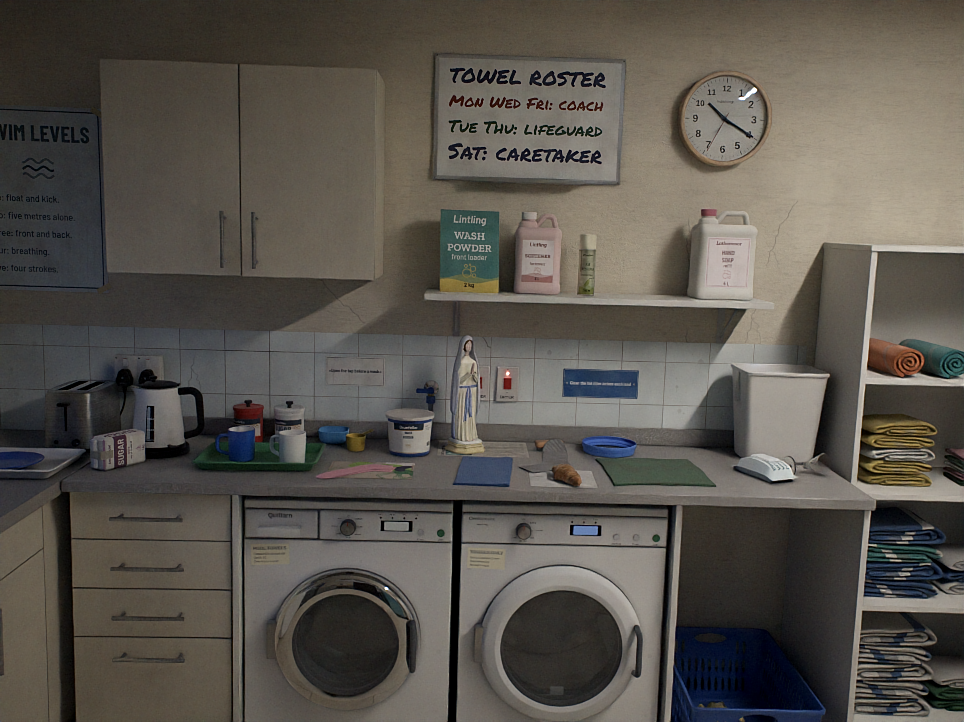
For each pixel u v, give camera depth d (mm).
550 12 3080
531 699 2788
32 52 3068
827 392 3144
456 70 3087
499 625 2750
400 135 3128
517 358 3245
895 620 3160
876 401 3284
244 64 2786
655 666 2827
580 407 3275
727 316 3239
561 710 2793
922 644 3098
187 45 3074
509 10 3077
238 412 3110
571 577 2737
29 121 3096
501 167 3136
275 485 2659
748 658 3380
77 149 3112
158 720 2797
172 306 3197
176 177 2830
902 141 3164
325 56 3087
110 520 2660
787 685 3115
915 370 2922
